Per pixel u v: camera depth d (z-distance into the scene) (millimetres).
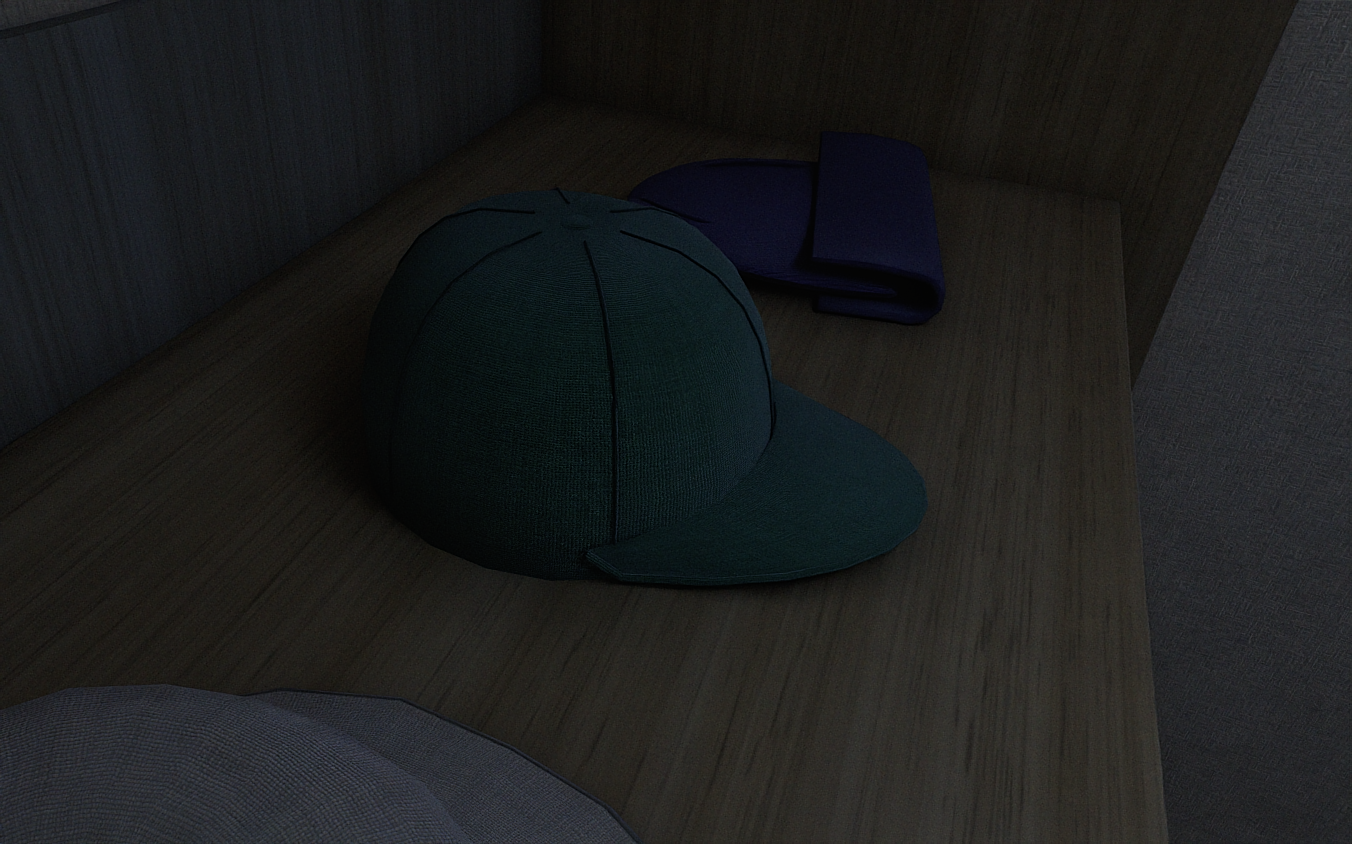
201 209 546
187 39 510
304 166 620
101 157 478
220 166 552
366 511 448
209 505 444
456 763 332
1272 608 968
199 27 516
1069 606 434
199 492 450
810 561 423
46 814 208
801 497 439
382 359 427
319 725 239
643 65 874
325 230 655
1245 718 1040
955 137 820
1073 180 808
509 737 359
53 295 471
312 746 228
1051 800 356
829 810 346
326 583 412
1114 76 763
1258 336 847
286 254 623
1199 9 726
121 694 237
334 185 653
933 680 395
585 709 371
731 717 373
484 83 812
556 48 892
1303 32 735
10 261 447
